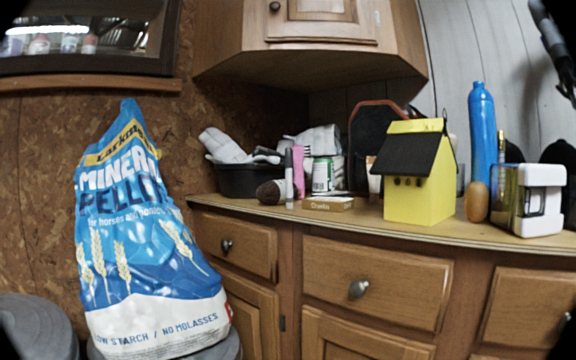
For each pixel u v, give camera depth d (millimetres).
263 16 702
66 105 633
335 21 693
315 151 976
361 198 803
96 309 424
